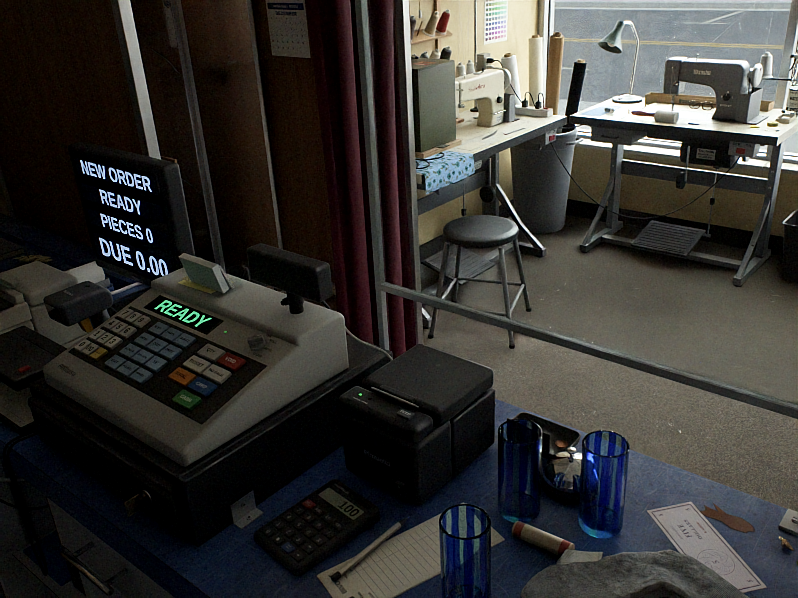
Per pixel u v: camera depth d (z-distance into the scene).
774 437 2.667
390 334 2.693
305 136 2.840
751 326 3.390
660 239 4.086
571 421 2.809
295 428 1.107
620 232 4.498
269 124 2.946
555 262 4.146
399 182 2.541
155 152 1.809
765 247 3.932
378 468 1.081
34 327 1.471
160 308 1.255
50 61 1.943
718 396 2.909
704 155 3.843
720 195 4.170
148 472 1.013
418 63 2.546
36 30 1.930
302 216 3.019
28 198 2.327
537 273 4.027
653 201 4.428
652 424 2.768
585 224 4.648
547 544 0.968
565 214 4.824
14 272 1.542
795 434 2.676
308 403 1.118
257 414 1.068
